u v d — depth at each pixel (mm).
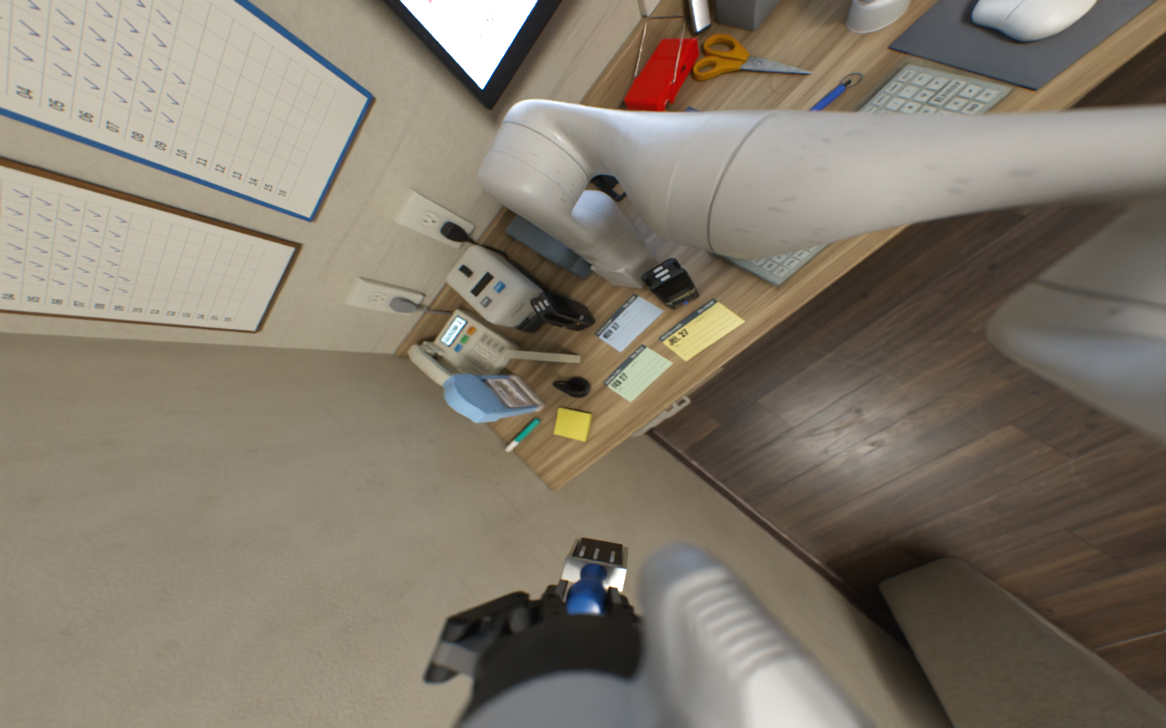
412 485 482
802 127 140
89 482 295
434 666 127
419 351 651
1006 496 915
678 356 533
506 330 683
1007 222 894
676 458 1209
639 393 562
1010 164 107
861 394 1045
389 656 308
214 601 276
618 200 563
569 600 196
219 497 339
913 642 810
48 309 355
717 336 504
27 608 225
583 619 111
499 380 612
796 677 68
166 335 452
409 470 502
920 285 975
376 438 519
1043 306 123
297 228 441
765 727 64
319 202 422
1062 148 99
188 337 471
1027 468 895
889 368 1013
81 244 331
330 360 615
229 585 289
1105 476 837
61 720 200
